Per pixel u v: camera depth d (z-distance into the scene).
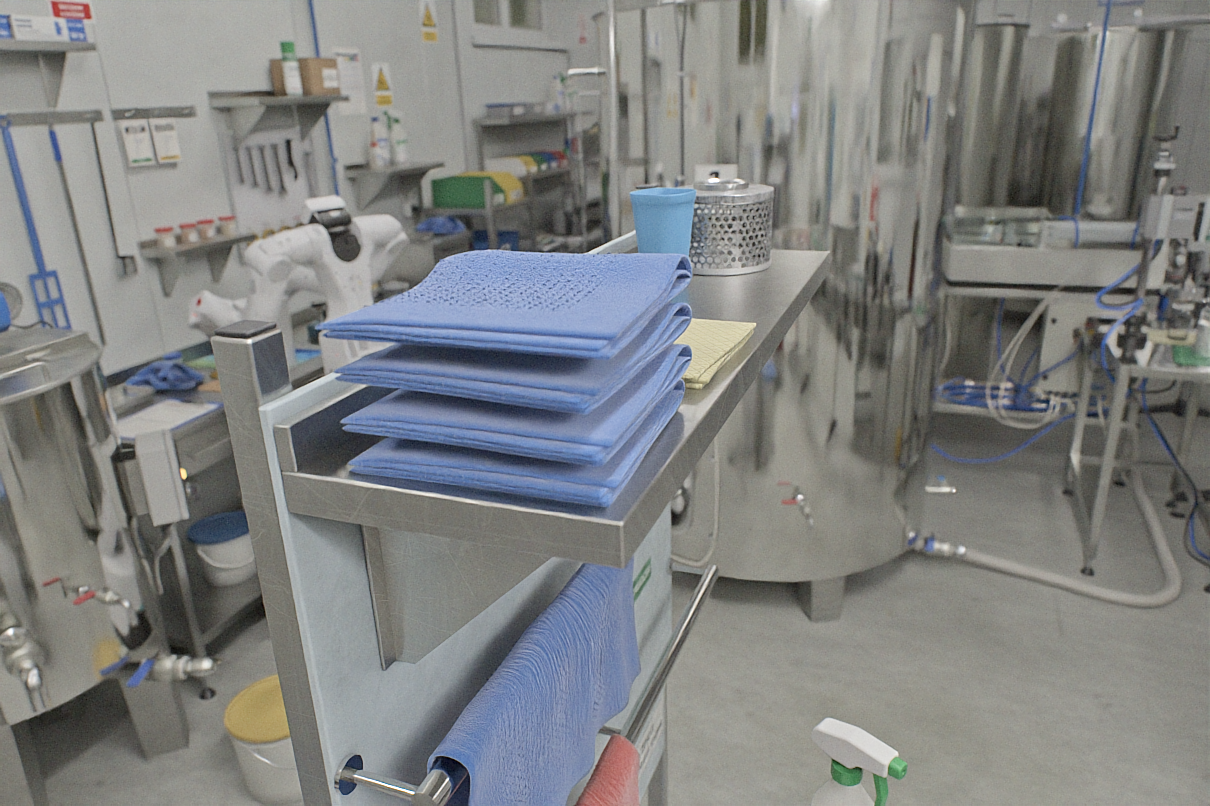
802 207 2.578
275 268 2.484
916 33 2.478
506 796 0.651
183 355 3.276
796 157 2.530
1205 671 2.782
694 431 0.558
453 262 0.585
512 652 0.716
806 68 2.445
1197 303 3.814
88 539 2.135
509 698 0.660
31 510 1.996
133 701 2.488
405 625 0.634
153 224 3.164
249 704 2.416
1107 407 4.112
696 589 1.277
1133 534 3.615
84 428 2.115
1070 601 3.175
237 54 3.452
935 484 4.123
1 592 1.980
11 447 1.939
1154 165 3.078
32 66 2.699
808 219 2.589
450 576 0.602
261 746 2.289
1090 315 3.776
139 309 3.143
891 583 3.329
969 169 4.478
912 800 2.327
